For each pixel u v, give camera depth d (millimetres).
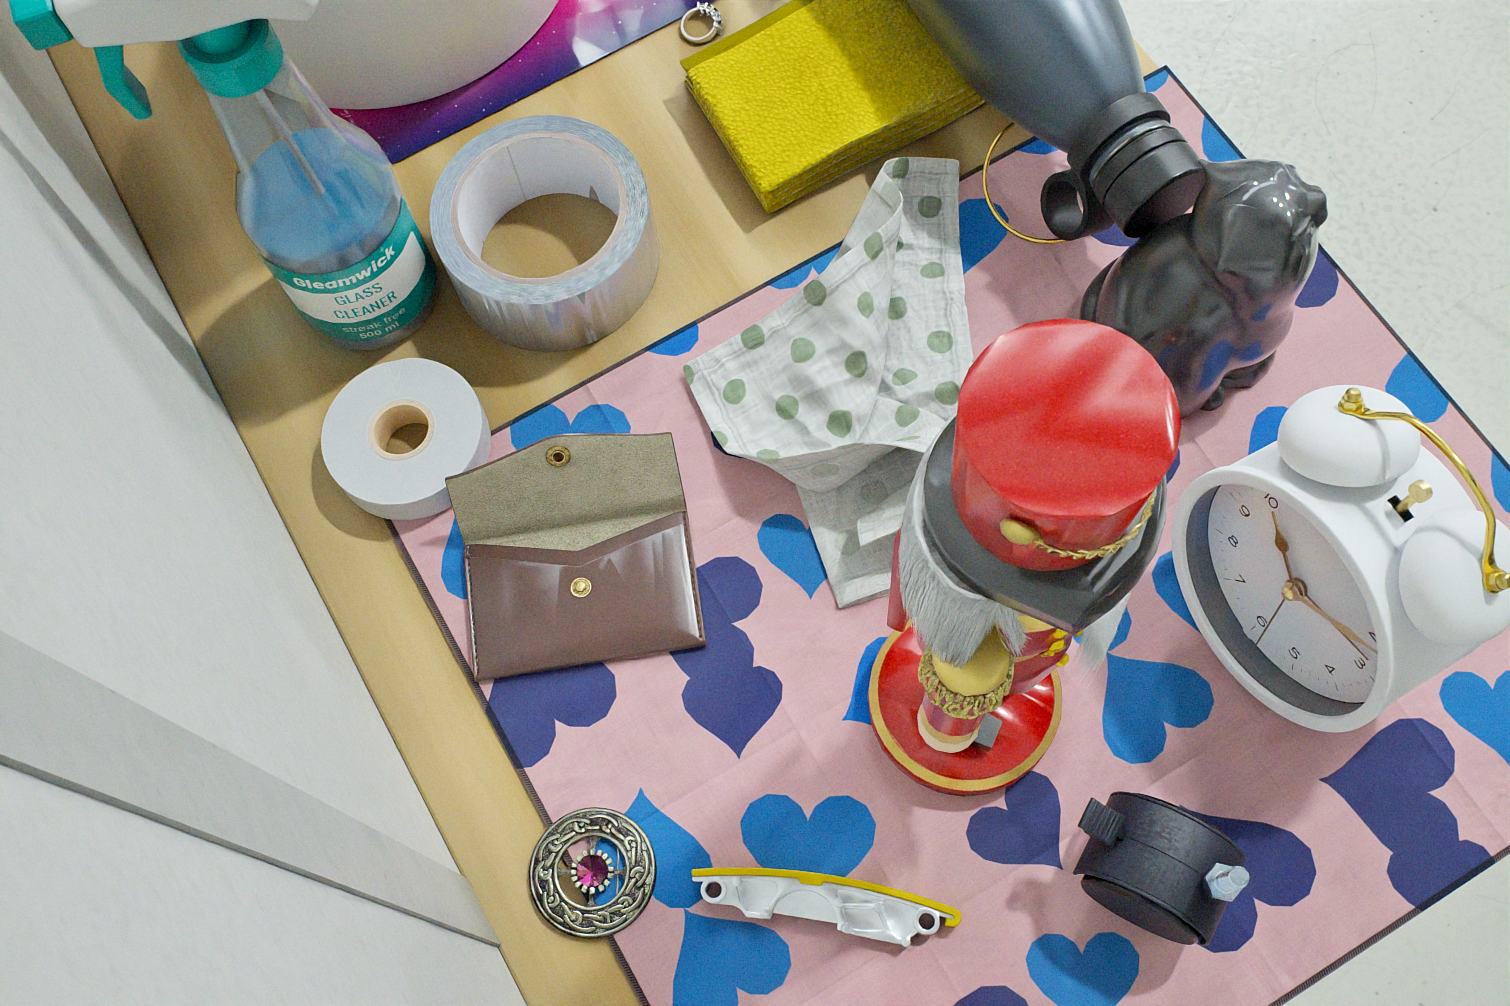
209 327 736
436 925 527
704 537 683
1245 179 598
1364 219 1751
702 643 660
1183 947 610
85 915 248
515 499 669
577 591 668
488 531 679
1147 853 572
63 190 616
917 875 625
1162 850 571
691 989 612
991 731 617
